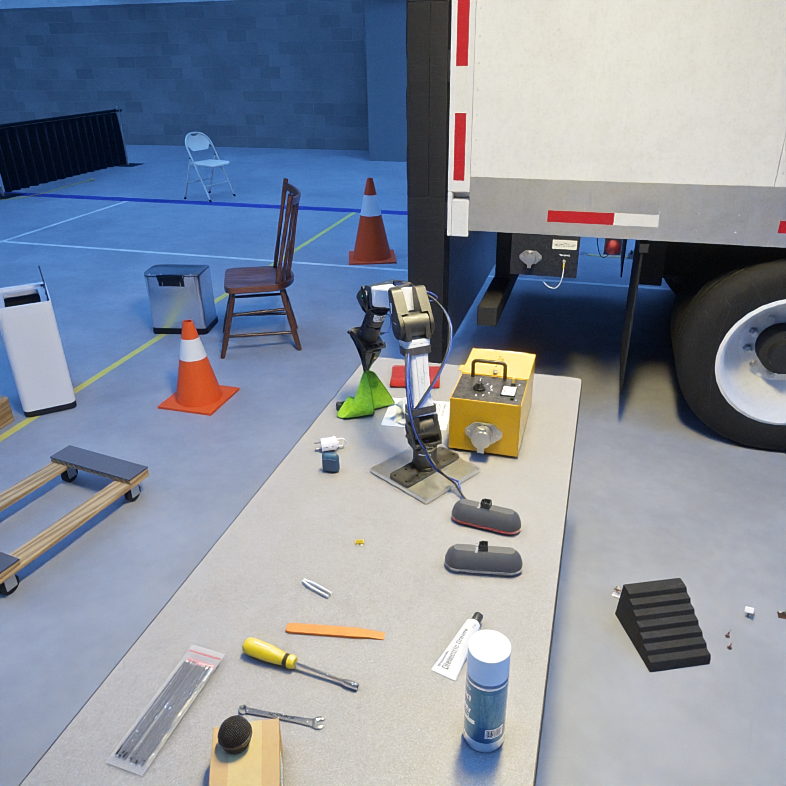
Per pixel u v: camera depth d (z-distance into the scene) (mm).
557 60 2763
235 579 1459
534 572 1465
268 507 1685
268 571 1480
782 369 3120
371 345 2000
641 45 2659
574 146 2883
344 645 1294
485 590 1419
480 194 3075
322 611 1373
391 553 1526
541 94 2833
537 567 1478
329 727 1139
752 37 2550
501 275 3882
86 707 1180
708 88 2659
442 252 3247
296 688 1209
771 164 2709
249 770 998
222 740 1008
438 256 3261
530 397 2078
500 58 2818
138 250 6704
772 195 2752
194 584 1447
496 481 1771
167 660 1268
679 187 2834
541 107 2854
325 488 1754
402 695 1193
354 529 1604
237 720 1021
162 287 4578
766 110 2636
